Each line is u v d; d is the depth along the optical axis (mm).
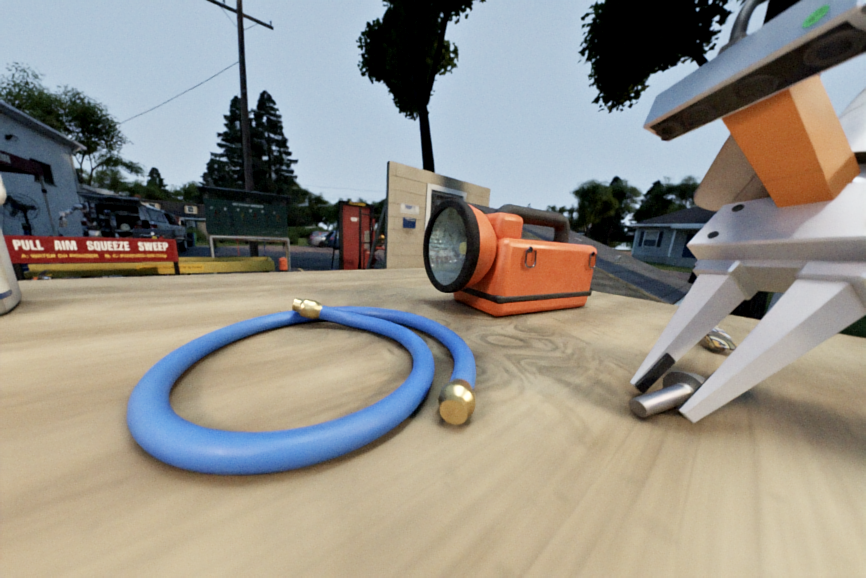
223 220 6326
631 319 368
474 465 108
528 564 73
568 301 398
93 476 90
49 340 196
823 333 112
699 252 175
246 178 10048
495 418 140
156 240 2271
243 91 9209
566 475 104
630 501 93
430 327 253
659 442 124
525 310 356
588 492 97
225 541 74
